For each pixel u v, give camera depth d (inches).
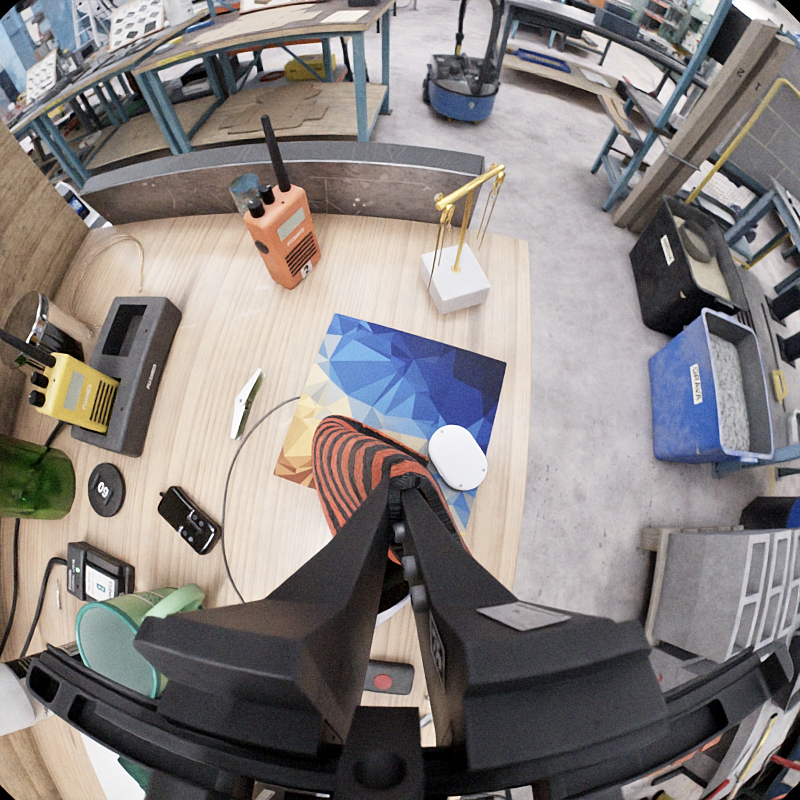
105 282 14.26
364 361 13.12
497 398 12.86
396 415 12.61
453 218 14.59
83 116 53.49
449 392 12.88
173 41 31.21
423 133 63.91
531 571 41.80
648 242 48.87
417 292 14.09
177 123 45.62
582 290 53.45
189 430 12.36
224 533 11.40
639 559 41.92
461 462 11.72
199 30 33.60
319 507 11.79
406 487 3.96
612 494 44.59
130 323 13.06
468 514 11.74
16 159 7.38
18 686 3.73
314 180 12.87
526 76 77.62
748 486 44.64
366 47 81.04
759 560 23.41
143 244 14.89
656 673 29.66
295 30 29.42
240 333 13.47
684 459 41.86
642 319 52.29
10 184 7.79
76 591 9.15
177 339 13.37
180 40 31.89
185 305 13.82
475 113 59.88
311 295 13.96
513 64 66.63
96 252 14.89
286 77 63.06
